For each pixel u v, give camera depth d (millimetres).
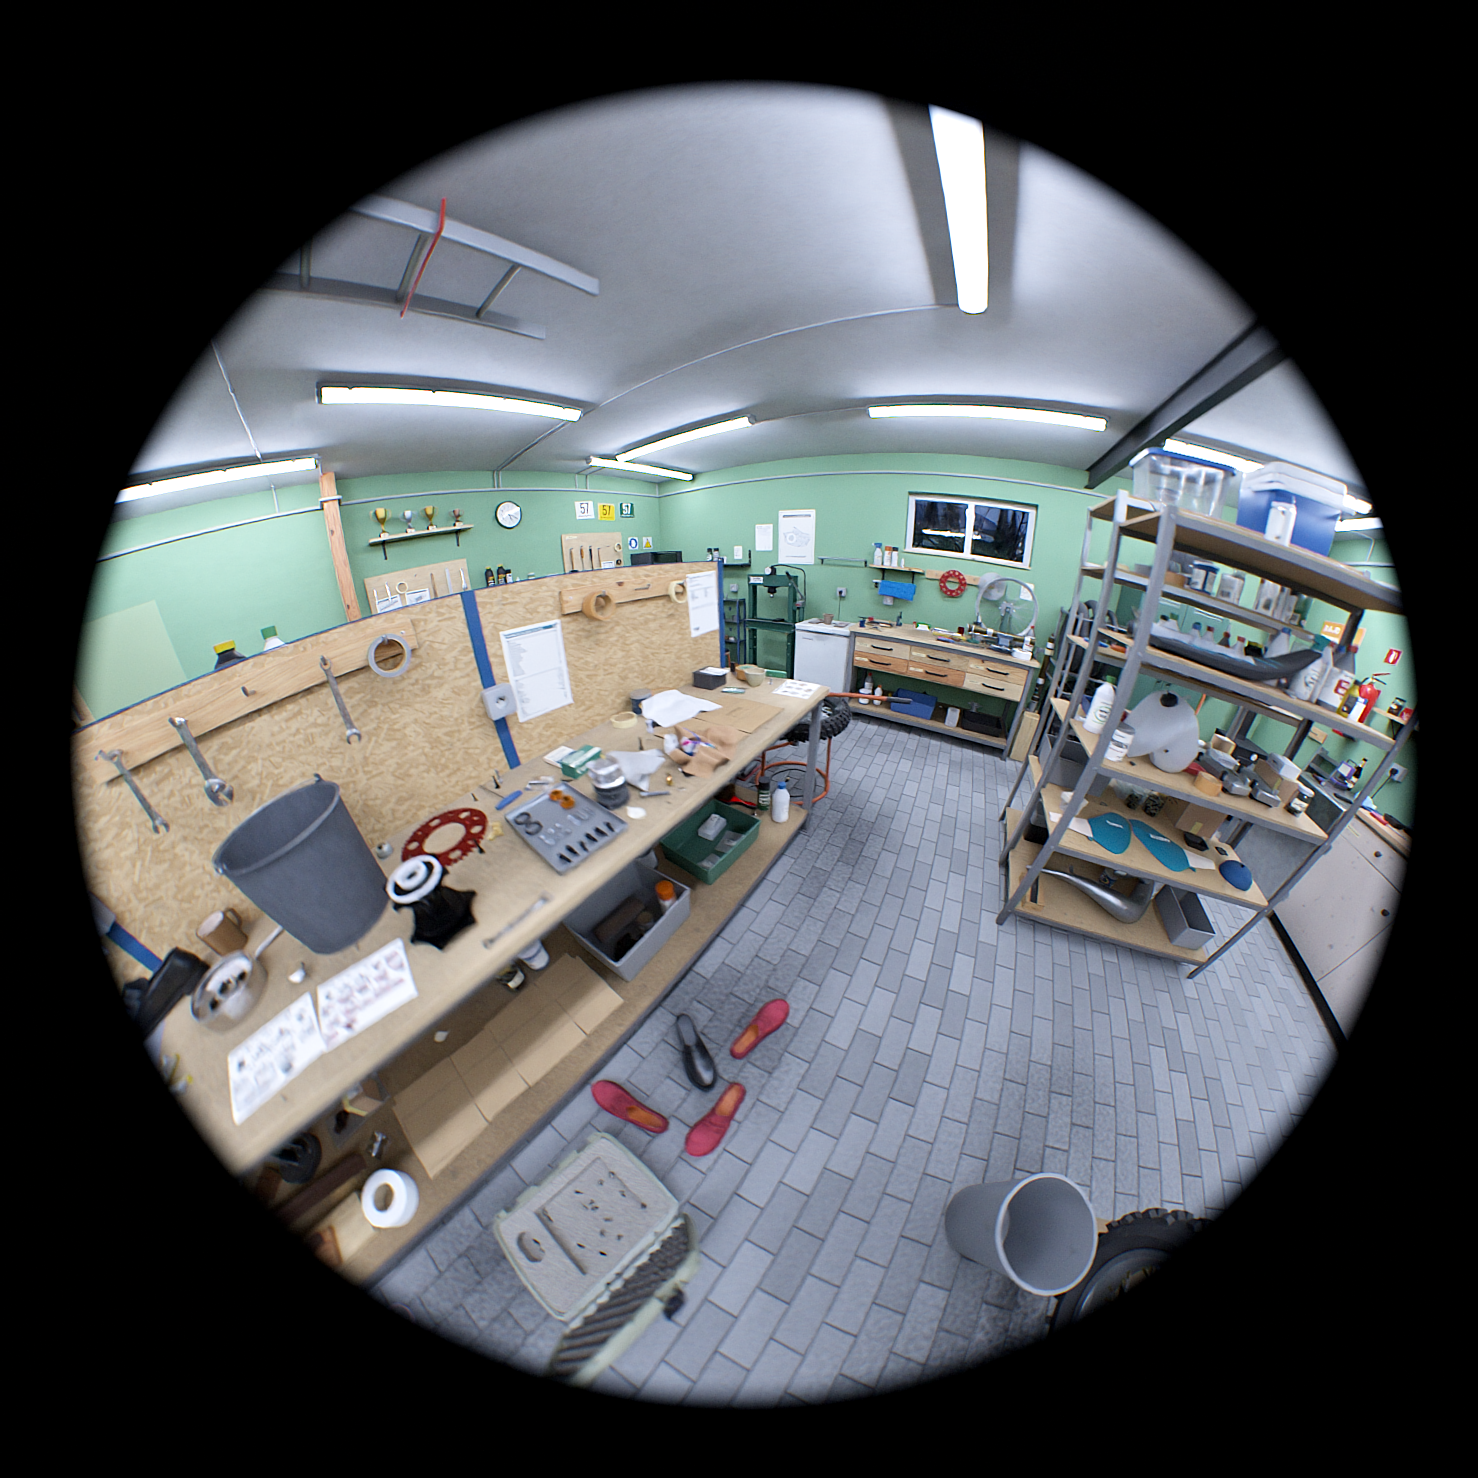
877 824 2076
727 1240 463
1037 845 1642
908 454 2512
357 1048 281
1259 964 686
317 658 482
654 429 2164
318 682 495
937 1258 354
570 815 832
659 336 1002
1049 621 2499
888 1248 407
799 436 2407
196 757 267
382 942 458
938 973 1214
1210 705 1780
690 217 404
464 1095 636
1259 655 655
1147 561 1763
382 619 603
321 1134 354
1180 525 503
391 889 436
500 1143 548
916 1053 941
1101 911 1171
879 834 1998
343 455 1112
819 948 1382
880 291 677
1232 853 820
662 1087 880
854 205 345
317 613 1575
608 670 1289
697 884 1520
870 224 399
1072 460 1682
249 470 674
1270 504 432
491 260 402
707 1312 287
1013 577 2531
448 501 2154
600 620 1191
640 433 2215
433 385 911
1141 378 612
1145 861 924
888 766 2645
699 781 986
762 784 1883
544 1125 705
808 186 303
